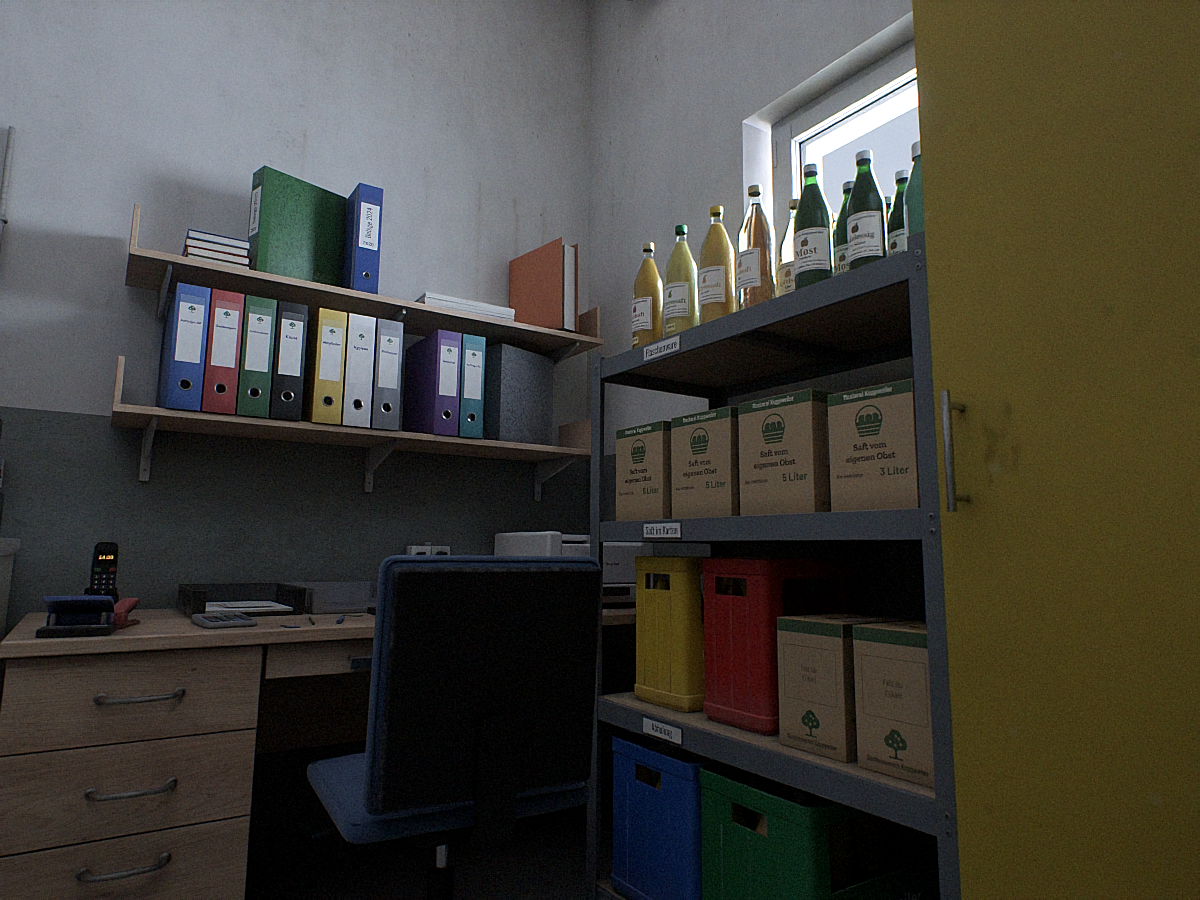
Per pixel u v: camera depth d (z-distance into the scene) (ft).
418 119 8.588
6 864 4.201
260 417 6.693
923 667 3.903
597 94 9.876
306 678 6.964
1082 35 3.192
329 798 4.557
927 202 3.740
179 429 6.713
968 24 3.639
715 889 4.867
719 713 5.182
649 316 6.303
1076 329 3.109
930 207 3.724
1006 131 3.433
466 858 7.297
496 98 9.203
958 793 3.349
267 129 7.640
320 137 7.934
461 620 4.255
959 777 3.351
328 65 8.072
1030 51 3.373
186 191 7.156
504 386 7.974
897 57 6.247
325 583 7.330
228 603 6.437
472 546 8.361
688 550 7.575
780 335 5.459
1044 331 3.215
